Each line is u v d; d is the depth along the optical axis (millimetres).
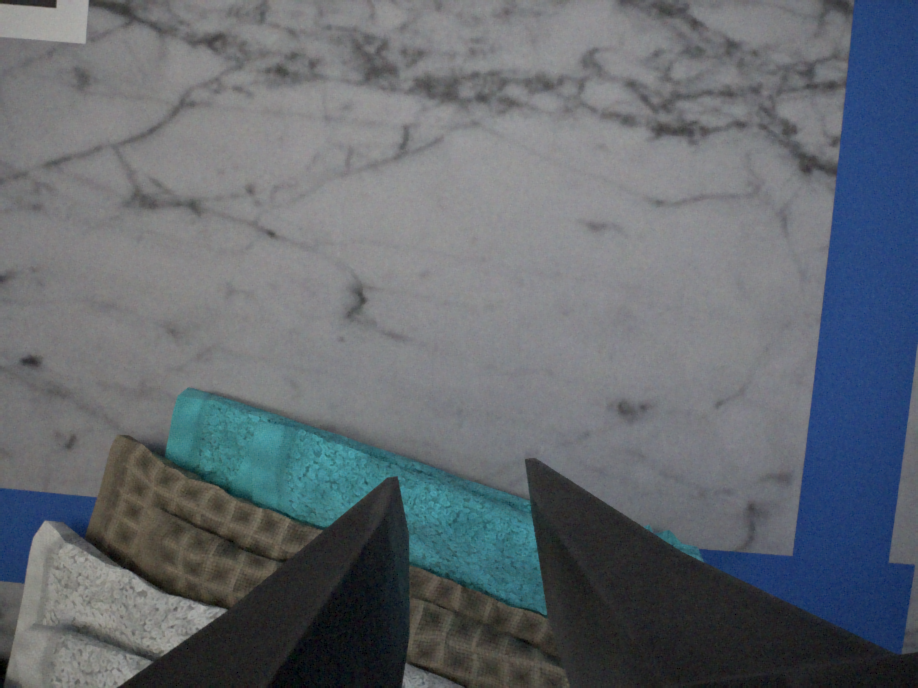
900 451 230
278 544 211
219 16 222
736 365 229
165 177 226
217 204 227
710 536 234
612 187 225
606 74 222
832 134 223
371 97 224
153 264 229
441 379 231
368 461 210
